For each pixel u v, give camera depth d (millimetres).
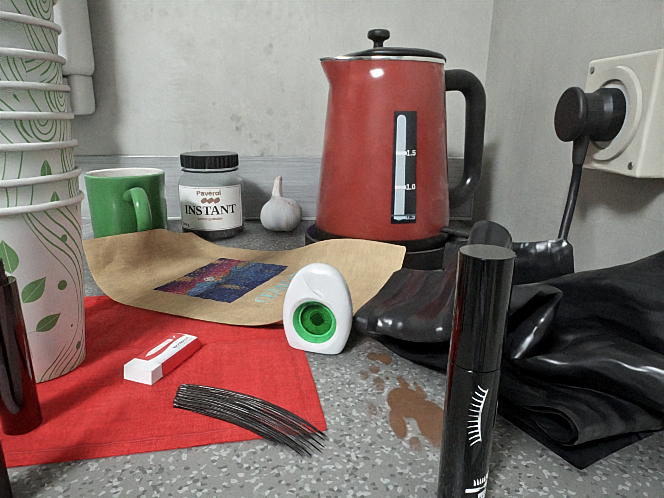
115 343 342
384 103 471
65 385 291
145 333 359
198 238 585
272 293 435
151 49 665
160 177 510
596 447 240
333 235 520
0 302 227
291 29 665
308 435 248
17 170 251
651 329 271
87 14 631
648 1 365
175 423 257
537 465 231
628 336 292
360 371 312
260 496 211
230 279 473
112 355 327
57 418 260
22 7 241
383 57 464
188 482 218
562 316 327
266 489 215
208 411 266
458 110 705
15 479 219
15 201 254
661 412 257
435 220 510
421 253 495
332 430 254
